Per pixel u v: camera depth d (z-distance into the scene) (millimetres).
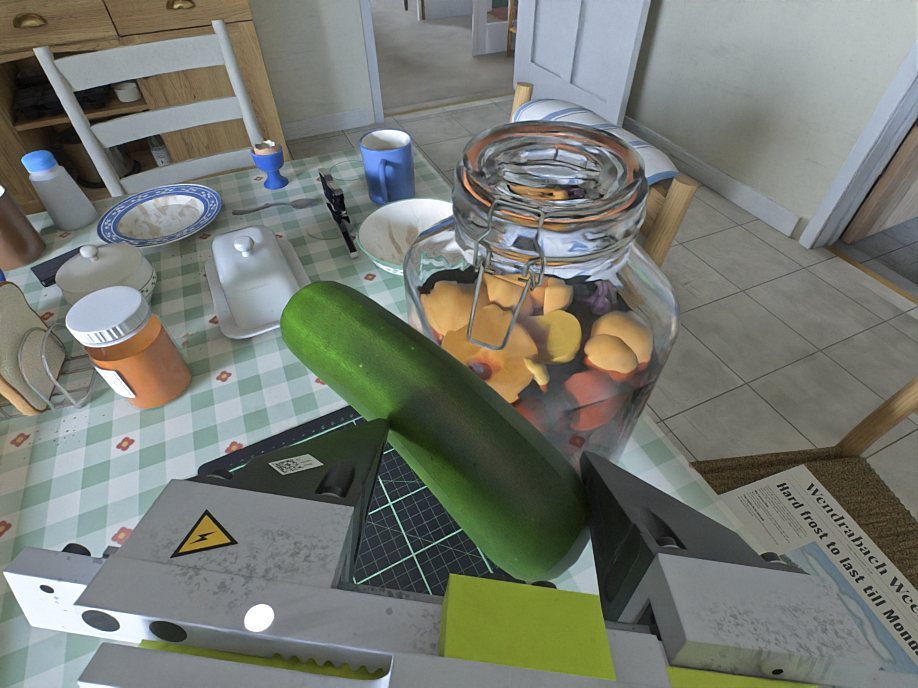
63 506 430
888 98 1553
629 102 2622
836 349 1571
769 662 97
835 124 1732
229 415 498
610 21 2244
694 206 2187
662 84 2383
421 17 4462
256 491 112
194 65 1105
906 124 1603
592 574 387
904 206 1964
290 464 128
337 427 483
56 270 652
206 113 1165
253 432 483
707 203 2204
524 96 765
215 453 467
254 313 564
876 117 1599
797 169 1907
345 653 85
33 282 654
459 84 3305
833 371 1506
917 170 1795
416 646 85
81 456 466
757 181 2079
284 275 565
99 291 458
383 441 161
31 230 677
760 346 1584
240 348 564
